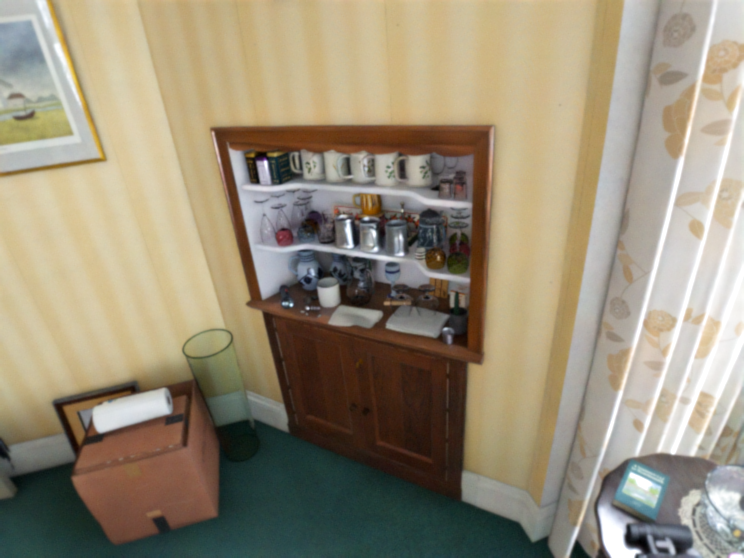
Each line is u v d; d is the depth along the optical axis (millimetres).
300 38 1253
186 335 2093
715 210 994
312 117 1358
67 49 1441
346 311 1726
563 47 962
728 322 1213
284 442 2217
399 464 1934
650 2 847
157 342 2060
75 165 1619
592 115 979
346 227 1582
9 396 1938
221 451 2187
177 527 1808
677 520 1055
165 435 1680
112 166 1678
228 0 1305
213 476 1924
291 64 1307
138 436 1682
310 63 1276
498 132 1116
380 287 1926
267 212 1795
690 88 800
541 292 1263
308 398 2061
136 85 1587
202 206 1805
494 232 1248
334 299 1786
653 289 1102
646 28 870
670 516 1067
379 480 1975
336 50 1219
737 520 948
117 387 2062
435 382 1600
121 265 1853
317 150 1408
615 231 1093
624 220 1018
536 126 1066
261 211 1771
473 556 1632
